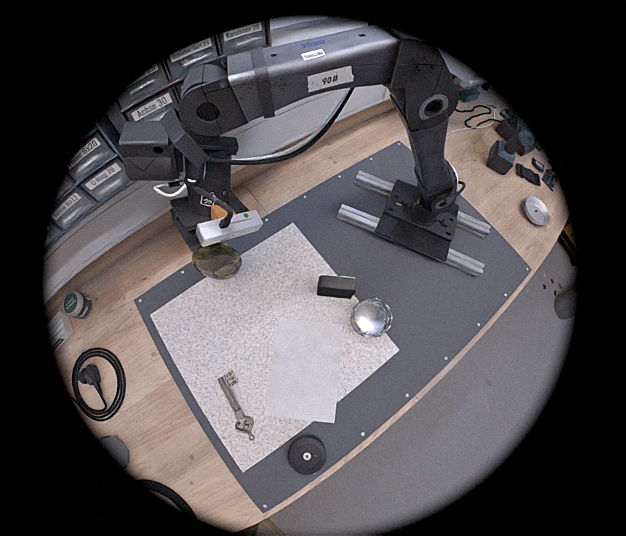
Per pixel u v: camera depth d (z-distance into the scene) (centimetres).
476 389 131.0
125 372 49.0
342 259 58.5
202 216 33.5
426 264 58.5
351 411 47.5
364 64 19.5
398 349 51.7
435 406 128.2
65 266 42.5
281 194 64.9
